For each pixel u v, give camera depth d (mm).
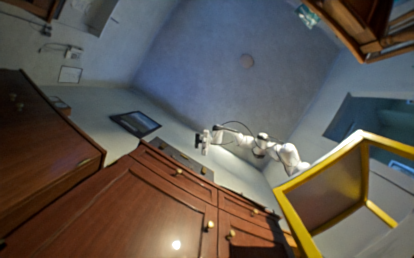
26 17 492
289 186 380
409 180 474
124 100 2043
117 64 1979
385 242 111
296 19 2080
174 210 405
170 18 2338
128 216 298
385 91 958
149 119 1953
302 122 2455
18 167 192
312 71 2302
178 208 421
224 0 2154
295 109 2531
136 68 2551
